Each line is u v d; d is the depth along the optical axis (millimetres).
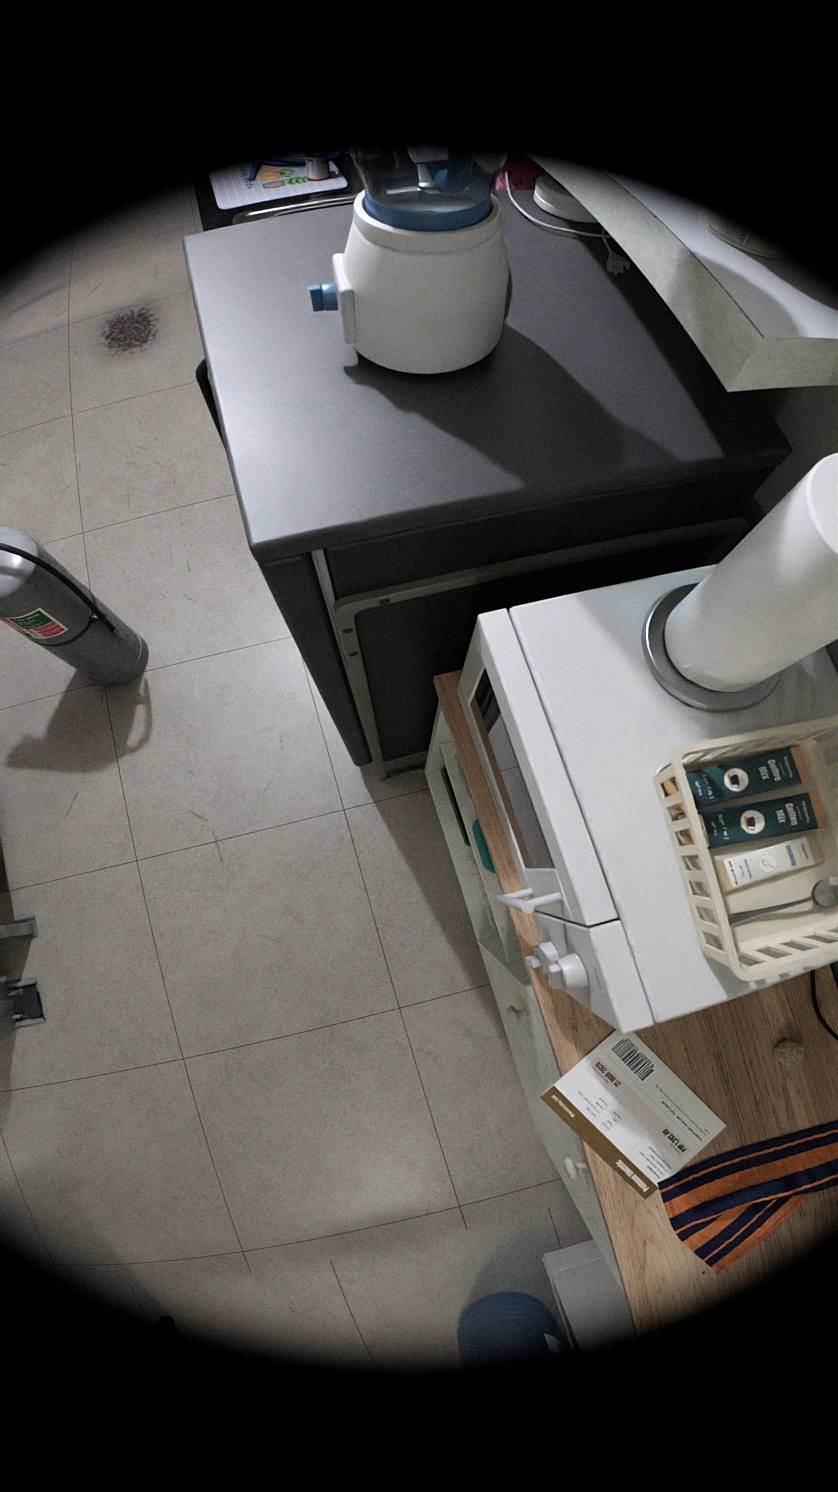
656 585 574
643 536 652
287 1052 1499
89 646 1462
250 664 1736
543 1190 1421
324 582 615
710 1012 727
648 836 519
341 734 1213
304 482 517
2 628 1760
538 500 536
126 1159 1425
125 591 1788
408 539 551
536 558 644
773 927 497
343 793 1653
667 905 505
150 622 1765
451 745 1204
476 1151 1445
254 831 1627
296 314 567
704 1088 705
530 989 868
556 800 526
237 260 590
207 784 1655
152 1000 1522
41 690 1714
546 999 730
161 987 1531
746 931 496
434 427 532
